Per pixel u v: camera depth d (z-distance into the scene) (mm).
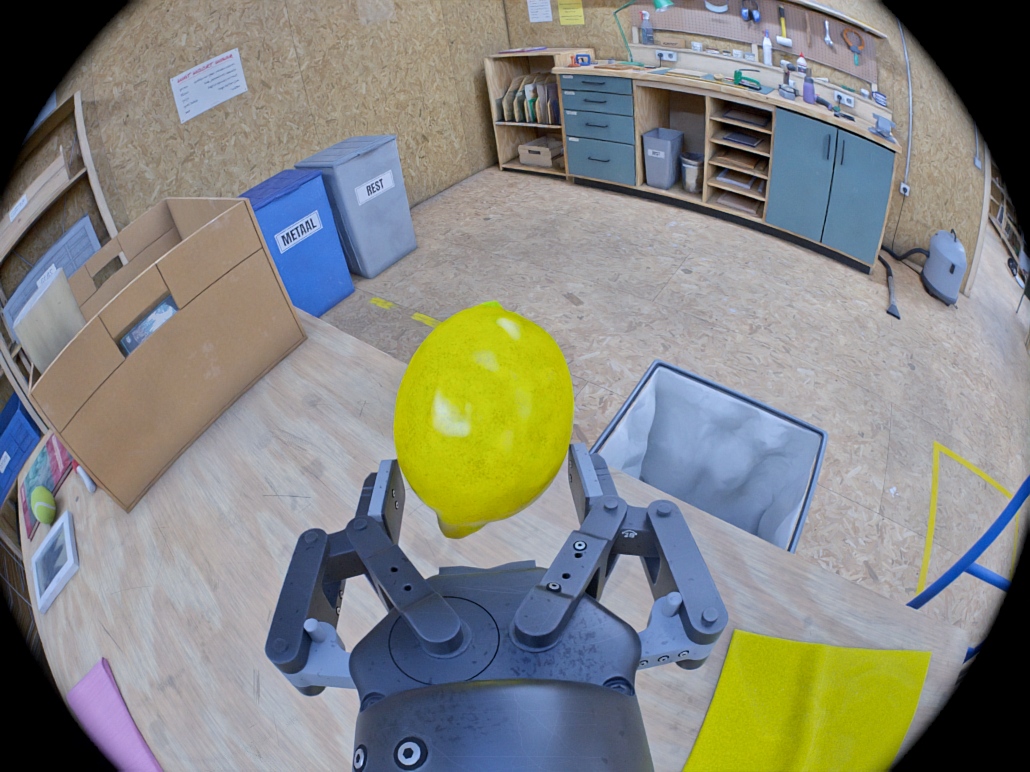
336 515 427
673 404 1049
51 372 307
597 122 2545
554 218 2700
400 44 2342
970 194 1338
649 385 969
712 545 356
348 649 330
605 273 2212
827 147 1697
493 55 2730
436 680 104
